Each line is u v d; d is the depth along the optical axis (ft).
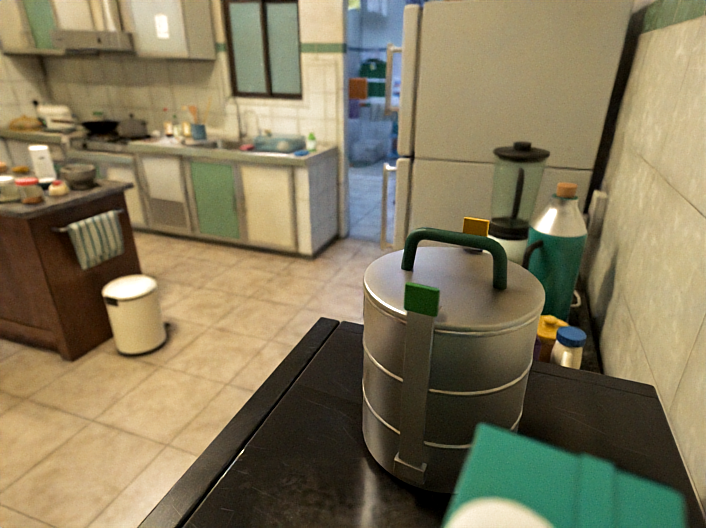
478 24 4.336
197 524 1.068
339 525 1.065
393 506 1.111
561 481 0.447
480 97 4.571
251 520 1.076
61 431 6.264
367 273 1.132
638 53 3.917
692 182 2.171
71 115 13.687
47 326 7.551
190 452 5.918
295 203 11.098
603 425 1.369
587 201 5.288
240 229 11.939
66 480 5.548
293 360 1.655
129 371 7.447
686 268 2.066
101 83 13.982
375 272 1.134
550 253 3.310
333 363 1.630
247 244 12.053
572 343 2.620
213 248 12.366
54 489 5.437
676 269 2.183
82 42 11.860
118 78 13.690
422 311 0.895
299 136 12.327
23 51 13.150
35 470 5.686
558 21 4.112
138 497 5.325
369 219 14.798
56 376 7.336
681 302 2.059
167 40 11.417
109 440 6.110
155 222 12.909
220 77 12.482
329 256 11.920
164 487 5.443
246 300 9.672
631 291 2.871
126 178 12.674
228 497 1.131
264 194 11.266
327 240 12.400
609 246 3.715
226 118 12.914
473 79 4.530
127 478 5.563
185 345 8.126
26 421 6.440
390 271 1.136
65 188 7.319
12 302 7.624
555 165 4.572
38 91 14.501
